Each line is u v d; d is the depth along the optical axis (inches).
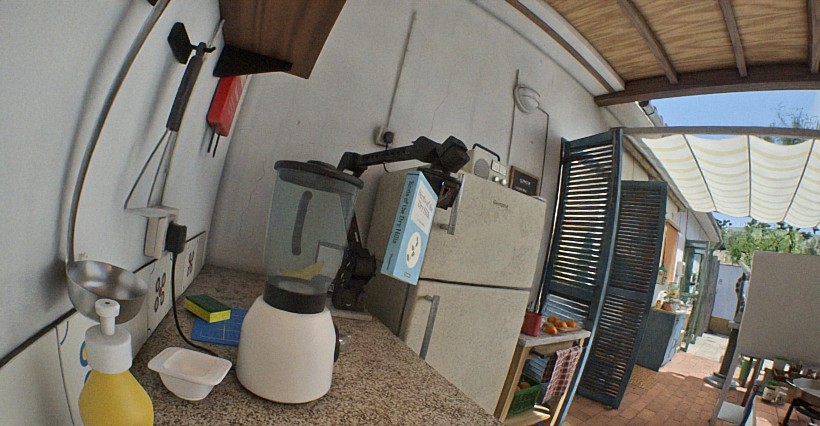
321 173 15.92
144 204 14.33
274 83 45.53
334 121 50.47
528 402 56.40
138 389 5.71
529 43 72.01
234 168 43.68
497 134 66.62
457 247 37.77
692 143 69.36
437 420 16.91
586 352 56.17
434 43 58.55
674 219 140.02
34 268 4.74
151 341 15.99
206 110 23.60
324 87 49.31
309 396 15.70
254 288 37.42
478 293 39.73
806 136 27.37
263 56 23.14
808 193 41.60
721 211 111.92
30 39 2.77
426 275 35.98
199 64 12.82
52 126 4.87
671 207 135.38
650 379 97.82
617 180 58.54
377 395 19.03
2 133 2.82
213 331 21.34
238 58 22.19
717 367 102.83
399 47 55.10
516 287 43.44
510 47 68.57
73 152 6.35
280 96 46.16
